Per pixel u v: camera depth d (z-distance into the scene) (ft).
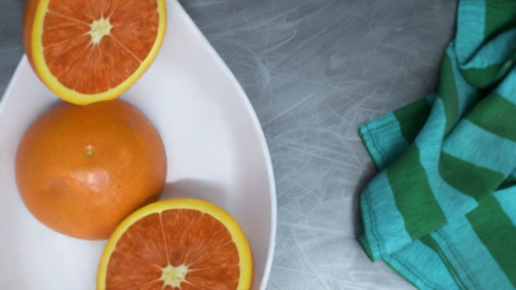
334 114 1.654
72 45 1.465
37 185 1.483
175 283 1.427
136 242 1.470
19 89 1.562
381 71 1.674
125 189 1.487
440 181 1.554
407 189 1.513
